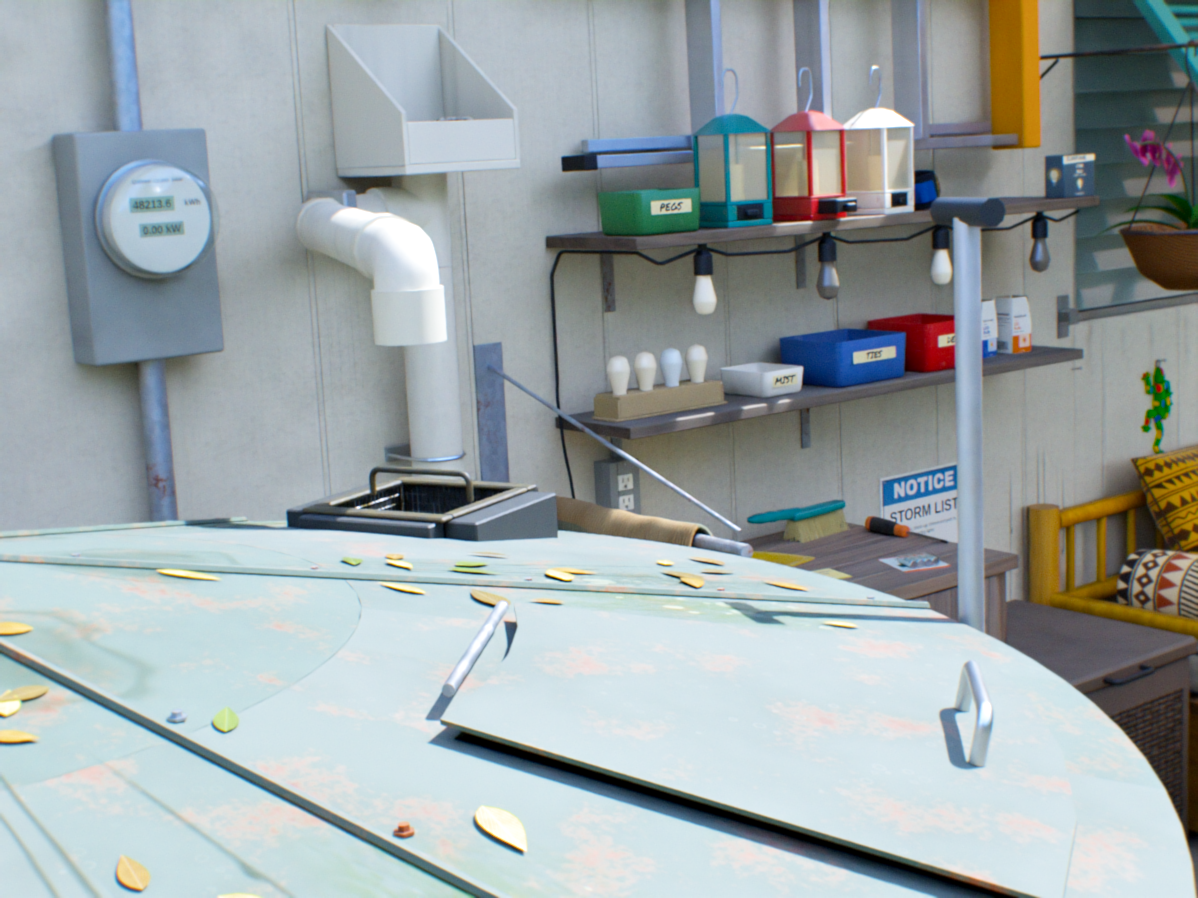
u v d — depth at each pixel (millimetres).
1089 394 4226
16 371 2600
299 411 2900
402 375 3017
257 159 2806
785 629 1590
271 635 1333
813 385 3470
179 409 2767
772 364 3440
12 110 2557
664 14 3292
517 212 3131
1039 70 3792
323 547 1744
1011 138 3780
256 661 1274
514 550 1888
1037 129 3805
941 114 3797
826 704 1312
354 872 1002
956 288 1696
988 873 1060
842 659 1442
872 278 3716
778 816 1098
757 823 2027
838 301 3660
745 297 3495
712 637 1452
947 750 1251
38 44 2570
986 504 4028
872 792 1155
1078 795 1244
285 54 2818
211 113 2749
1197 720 3894
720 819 1119
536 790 1126
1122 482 4346
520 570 1719
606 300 3271
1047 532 4069
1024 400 4075
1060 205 3670
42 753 1100
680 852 1068
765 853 1081
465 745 1178
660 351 3372
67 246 2605
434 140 2756
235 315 2811
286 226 2850
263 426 2862
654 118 3303
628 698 1262
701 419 3160
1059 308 4114
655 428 3095
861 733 1260
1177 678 3676
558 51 3150
